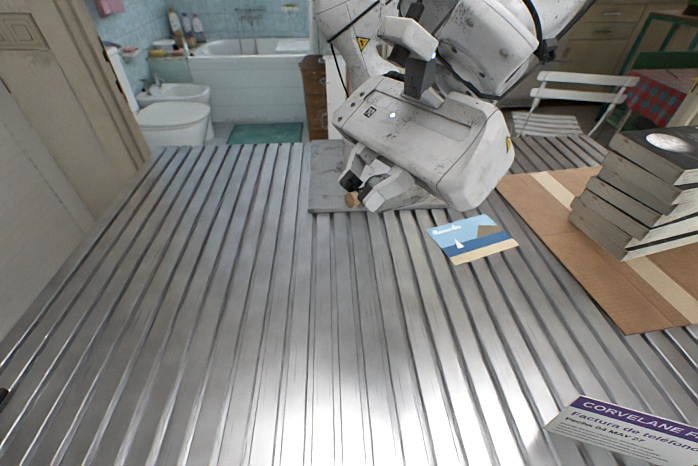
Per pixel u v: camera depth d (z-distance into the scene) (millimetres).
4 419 411
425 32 251
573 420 369
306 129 2932
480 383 443
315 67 2326
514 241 648
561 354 476
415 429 402
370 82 360
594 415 350
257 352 477
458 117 268
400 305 551
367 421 419
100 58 919
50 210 1053
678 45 2930
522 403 424
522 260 612
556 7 275
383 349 493
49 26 819
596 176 617
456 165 250
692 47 2297
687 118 1117
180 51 2690
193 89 2684
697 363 463
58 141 1030
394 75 364
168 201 750
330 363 464
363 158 338
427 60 267
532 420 409
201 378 449
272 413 415
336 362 478
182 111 2106
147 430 401
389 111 323
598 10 2723
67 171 1100
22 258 947
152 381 457
